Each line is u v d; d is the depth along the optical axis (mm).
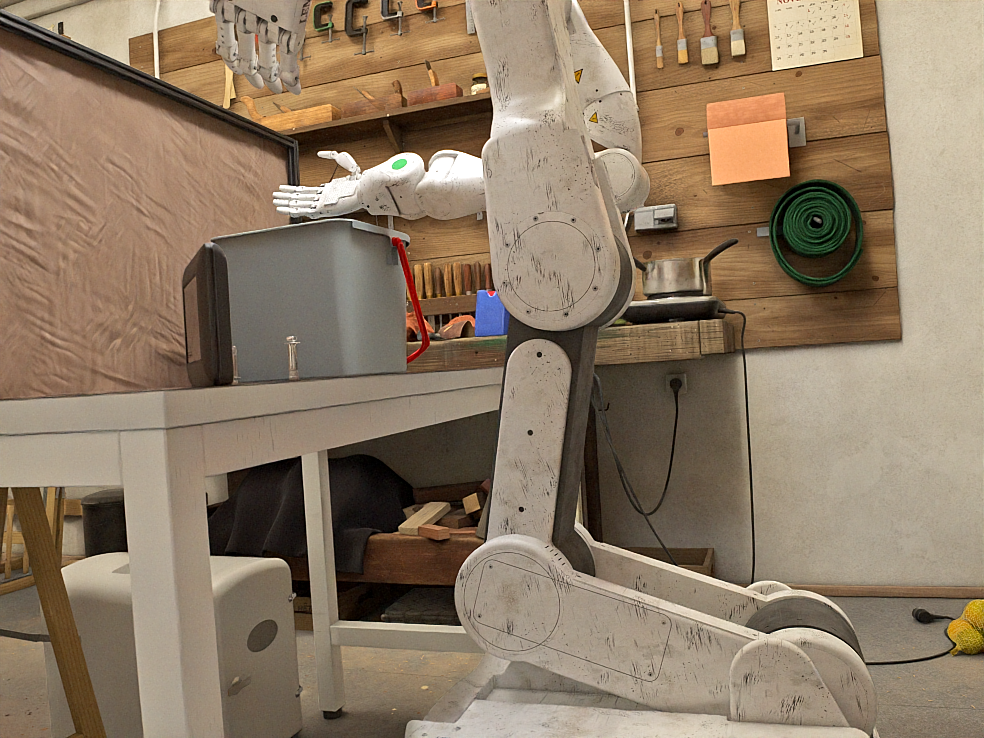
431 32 2947
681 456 2701
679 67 2655
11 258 1171
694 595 1105
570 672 992
